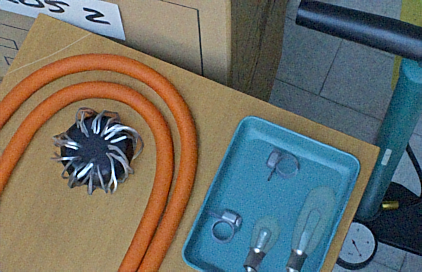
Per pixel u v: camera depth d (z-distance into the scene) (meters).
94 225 0.877
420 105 1.044
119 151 0.867
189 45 0.928
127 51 0.933
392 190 1.471
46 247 0.871
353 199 0.881
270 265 0.859
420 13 1.579
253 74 1.196
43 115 0.899
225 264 0.860
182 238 0.872
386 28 0.945
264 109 0.911
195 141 0.889
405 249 1.446
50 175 0.893
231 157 0.887
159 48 0.954
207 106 0.913
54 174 0.894
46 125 0.909
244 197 0.880
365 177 0.888
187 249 0.854
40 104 0.902
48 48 0.935
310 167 0.889
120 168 0.870
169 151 0.884
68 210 0.882
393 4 1.590
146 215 0.865
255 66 1.195
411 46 0.942
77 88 0.905
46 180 0.892
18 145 0.888
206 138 0.903
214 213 0.866
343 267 1.430
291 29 1.579
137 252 0.854
